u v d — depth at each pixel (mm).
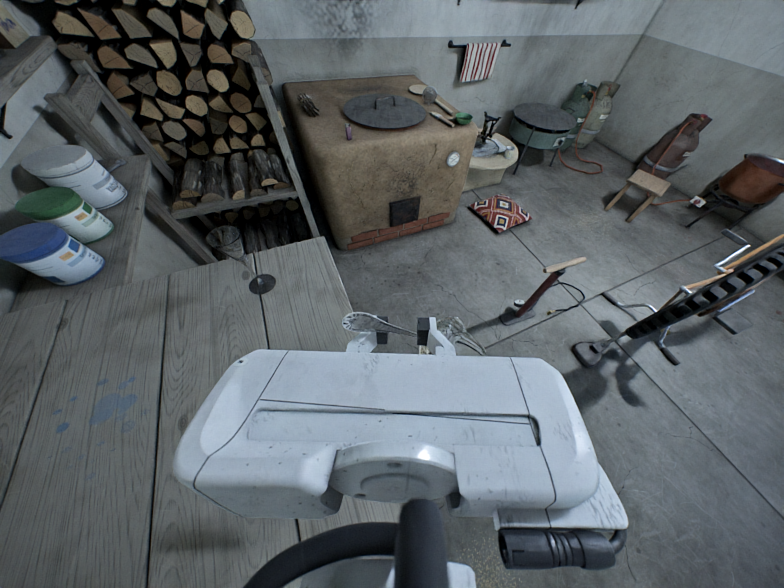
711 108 2200
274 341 480
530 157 2716
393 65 1771
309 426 116
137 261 974
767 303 1767
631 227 2147
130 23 933
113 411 396
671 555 980
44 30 923
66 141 847
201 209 1173
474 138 1465
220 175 1306
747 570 972
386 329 178
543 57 2189
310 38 1491
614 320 1589
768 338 1598
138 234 715
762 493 1119
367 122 1311
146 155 906
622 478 1113
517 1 1786
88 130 833
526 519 101
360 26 1542
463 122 1396
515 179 2442
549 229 2050
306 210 1410
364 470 100
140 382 422
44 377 416
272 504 101
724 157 2223
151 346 457
